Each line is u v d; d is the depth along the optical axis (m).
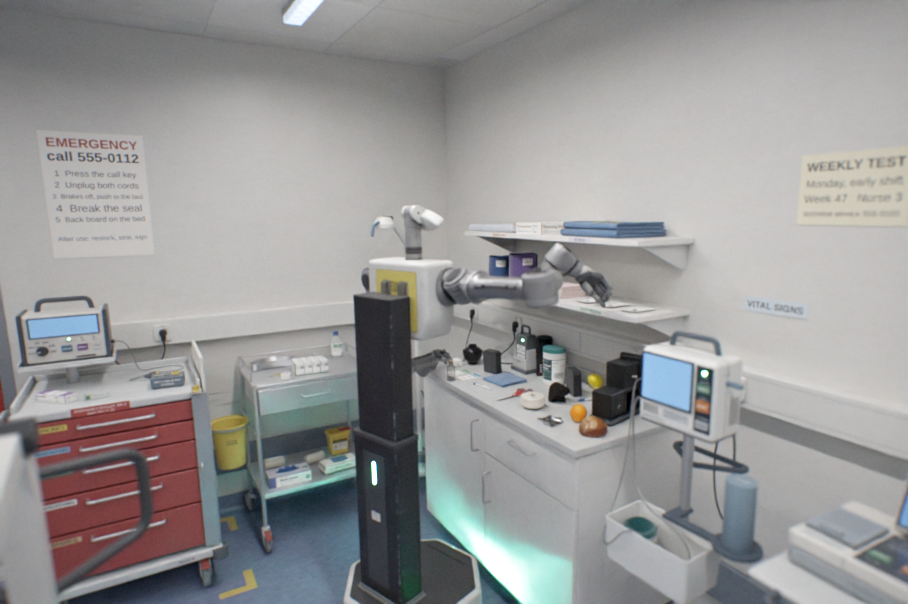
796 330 1.794
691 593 1.564
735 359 1.569
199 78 2.894
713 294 2.046
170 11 2.508
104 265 2.794
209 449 2.488
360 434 2.070
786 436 1.855
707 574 1.596
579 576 2.025
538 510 2.157
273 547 2.907
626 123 2.327
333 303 3.374
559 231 2.462
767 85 1.801
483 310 3.329
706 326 2.085
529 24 2.729
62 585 1.174
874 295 1.592
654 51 2.170
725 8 1.901
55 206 2.660
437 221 2.024
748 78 1.854
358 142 3.365
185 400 2.433
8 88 2.522
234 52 2.960
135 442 2.347
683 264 2.122
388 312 1.905
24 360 2.356
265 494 2.847
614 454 2.031
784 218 1.794
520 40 2.884
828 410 1.671
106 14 2.545
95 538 2.291
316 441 3.460
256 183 3.104
